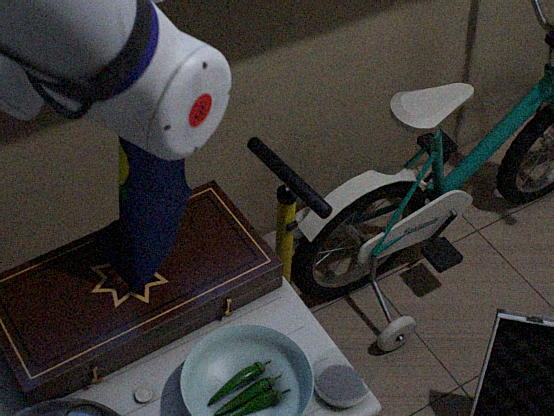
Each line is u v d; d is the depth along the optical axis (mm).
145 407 1299
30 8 495
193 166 1837
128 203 1265
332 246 2140
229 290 1378
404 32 1923
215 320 1412
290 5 1675
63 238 1765
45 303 1347
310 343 1388
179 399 1310
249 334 1347
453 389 1873
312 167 2076
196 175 1862
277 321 1415
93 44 554
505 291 2062
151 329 1322
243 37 1664
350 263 2105
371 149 2163
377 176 1797
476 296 2049
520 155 2044
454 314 2011
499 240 2172
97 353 1288
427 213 1923
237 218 1483
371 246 1884
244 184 1975
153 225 1303
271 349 1348
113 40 567
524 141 2023
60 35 529
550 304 2039
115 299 1357
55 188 1659
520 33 2181
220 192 1524
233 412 1279
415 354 1931
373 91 2006
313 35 1768
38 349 1289
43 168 1608
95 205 1752
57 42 533
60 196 1681
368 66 1934
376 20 1843
